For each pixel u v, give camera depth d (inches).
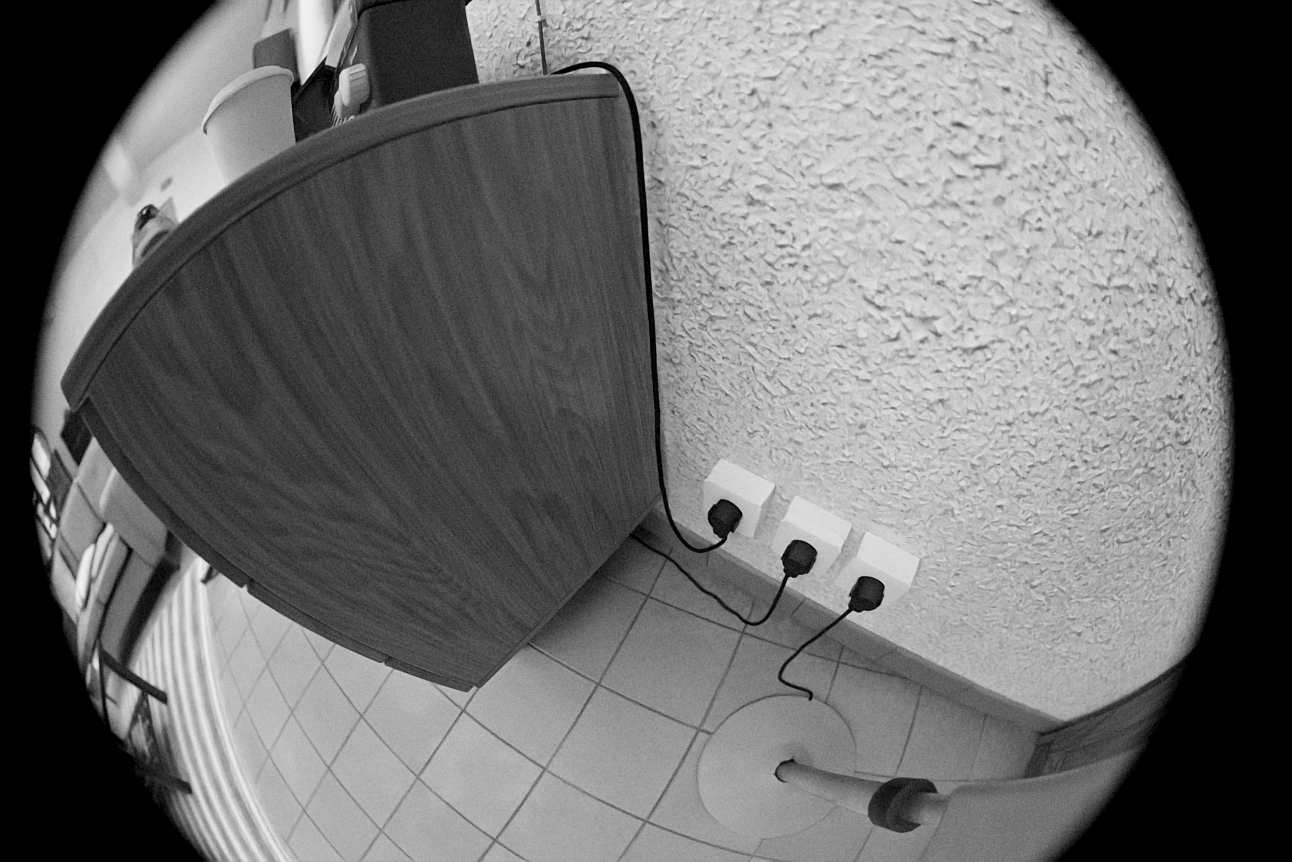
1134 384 3.17
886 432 11.56
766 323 12.47
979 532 10.33
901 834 9.90
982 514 9.90
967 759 12.06
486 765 18.56
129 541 17.26
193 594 26.26
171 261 2.41
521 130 7.47
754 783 15.56
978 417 8.50
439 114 5.69
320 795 13.26
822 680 20.72
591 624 26.38
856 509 14.75
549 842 14.27
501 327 10.15
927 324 8.35
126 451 2.31
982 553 10.58
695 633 24.99
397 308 7.46
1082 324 4.30
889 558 13.75
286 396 5.92
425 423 9.38
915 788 4.77
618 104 9.70
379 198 5.83
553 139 8.30
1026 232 4.55
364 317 6.88
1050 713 8.74
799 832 12.92
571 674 23.69
